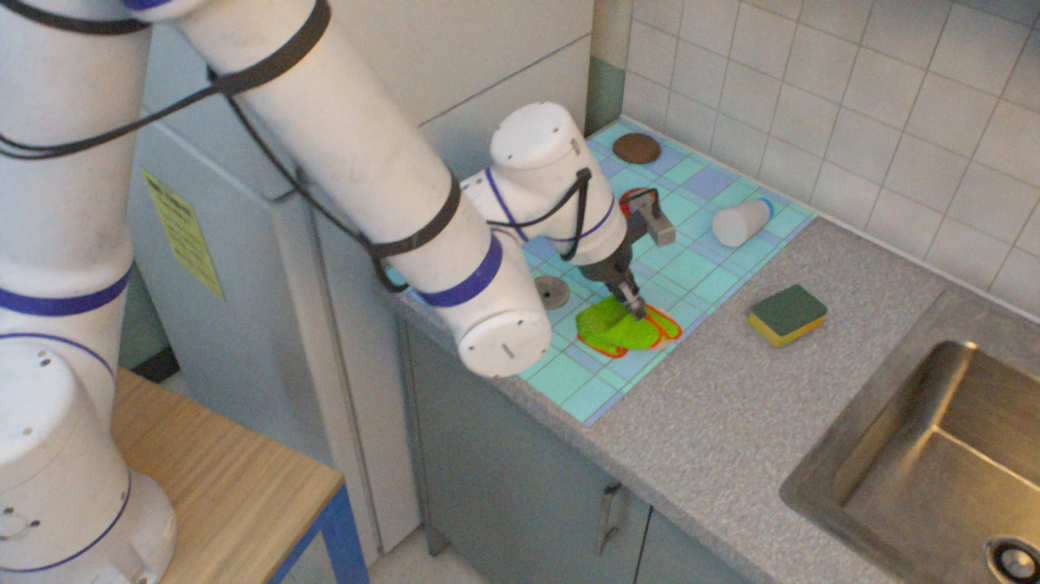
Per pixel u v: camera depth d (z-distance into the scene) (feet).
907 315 4.093
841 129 4.278
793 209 4.656
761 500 3.360
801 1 4.073
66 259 2.716
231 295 4.874
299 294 4.173
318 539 6.481
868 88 4.064
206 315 5.492
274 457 3.511
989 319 4.068
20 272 2.691
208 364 6.163
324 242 4.121
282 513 3.326
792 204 4.687
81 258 2.748
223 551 3.209
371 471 5.521
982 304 4.132
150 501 3.140
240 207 4.031
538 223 3.175
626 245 3.500
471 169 4.709
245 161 3.694
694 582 3.832
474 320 2.752
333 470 3.468
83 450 2.658
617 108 5.335
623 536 4.081
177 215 4.784
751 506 3.341
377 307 4.694
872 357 3.900
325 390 4.716
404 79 3.974
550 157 2.984
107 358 2.996
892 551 3.200
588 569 4.558
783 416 3.655
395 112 2.277
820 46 4.125
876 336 3.993
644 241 4.456
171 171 4.474
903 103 3.981
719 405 3.695
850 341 3.969
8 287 2.690
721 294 4.179
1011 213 3.892
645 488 3.447
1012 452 4.068
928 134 3.974
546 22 4.557
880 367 3.844
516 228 3.163
